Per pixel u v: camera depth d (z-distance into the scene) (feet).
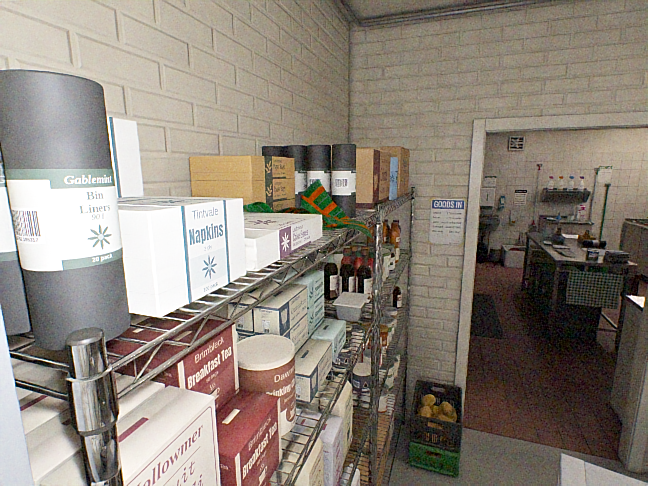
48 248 0.942
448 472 7.297
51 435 1.343
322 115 6.462
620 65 6.283
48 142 0.901
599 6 6.230
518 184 23.274
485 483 7.131
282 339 2.603
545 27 6.535
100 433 0.903
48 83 0.882
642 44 6.135
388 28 7.402
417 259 8.080
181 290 1.324
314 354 3.003
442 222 7.748
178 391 1.605
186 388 1.784
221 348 2.044
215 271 1.501
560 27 6.463
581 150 21.820
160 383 1.663
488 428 8.635
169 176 3.096
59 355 2.304
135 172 1.802
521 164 23.009
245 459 1.801
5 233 1.045
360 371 4.976
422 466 7.446
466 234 7.595
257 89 4.346
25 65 2.025
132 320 2.824
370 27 7.513
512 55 6.780
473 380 10.589
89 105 0.957
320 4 6.051
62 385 1.654
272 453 2.101
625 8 6.122
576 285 12.220
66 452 1.260
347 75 7.723
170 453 1.337
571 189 21.892
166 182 3.068
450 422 7.066
